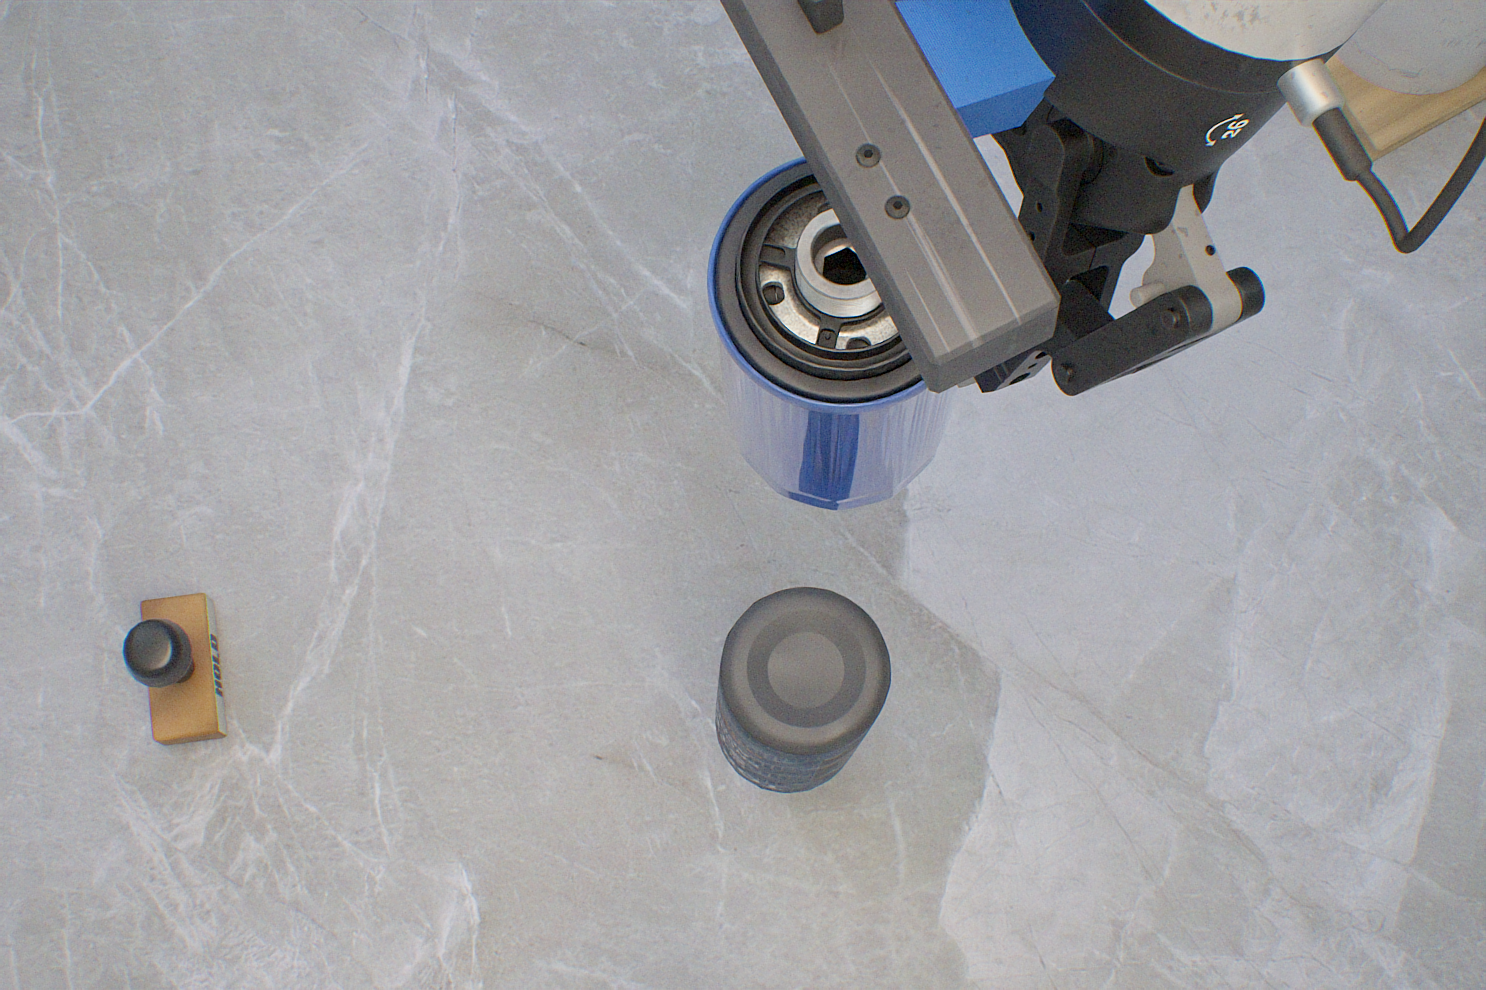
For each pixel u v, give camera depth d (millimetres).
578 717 895
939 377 454
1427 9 869
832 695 722
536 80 956
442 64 957
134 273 933
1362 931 881
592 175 946
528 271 936
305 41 958
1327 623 910
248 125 949
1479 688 905
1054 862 886
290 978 869
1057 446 924
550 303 933
